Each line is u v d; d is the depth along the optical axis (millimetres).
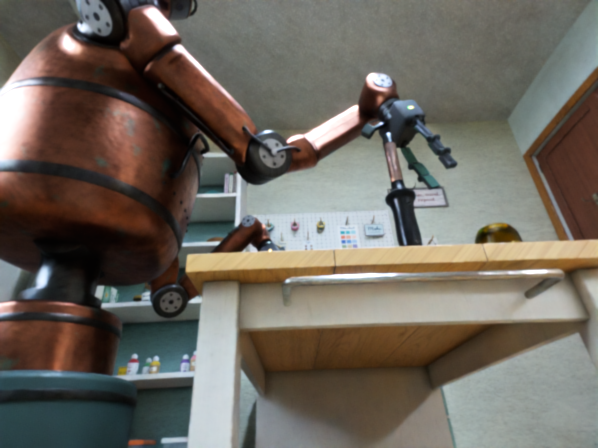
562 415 1822
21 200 599
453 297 650
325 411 1371
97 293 1821
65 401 520
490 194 2430
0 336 562
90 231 642
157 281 1147
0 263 1808
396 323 632
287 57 2229
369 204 2400
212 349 590
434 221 2336
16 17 2014
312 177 2509
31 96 667
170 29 729
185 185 782
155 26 706
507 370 1914
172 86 739
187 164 791
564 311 638
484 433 1781
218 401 554
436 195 2420
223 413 547
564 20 2140
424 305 643
